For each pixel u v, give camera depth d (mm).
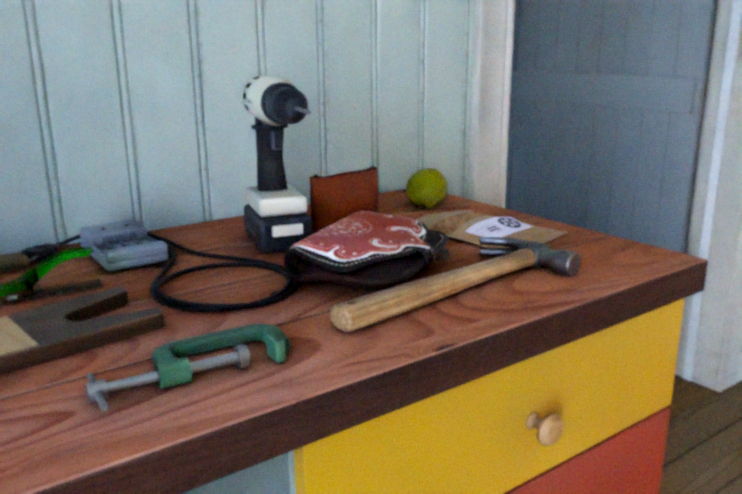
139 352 608
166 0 963
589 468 818
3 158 889
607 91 2357
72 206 953
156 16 960
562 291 747
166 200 1030
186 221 1056
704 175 2176
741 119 2053
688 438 2010
